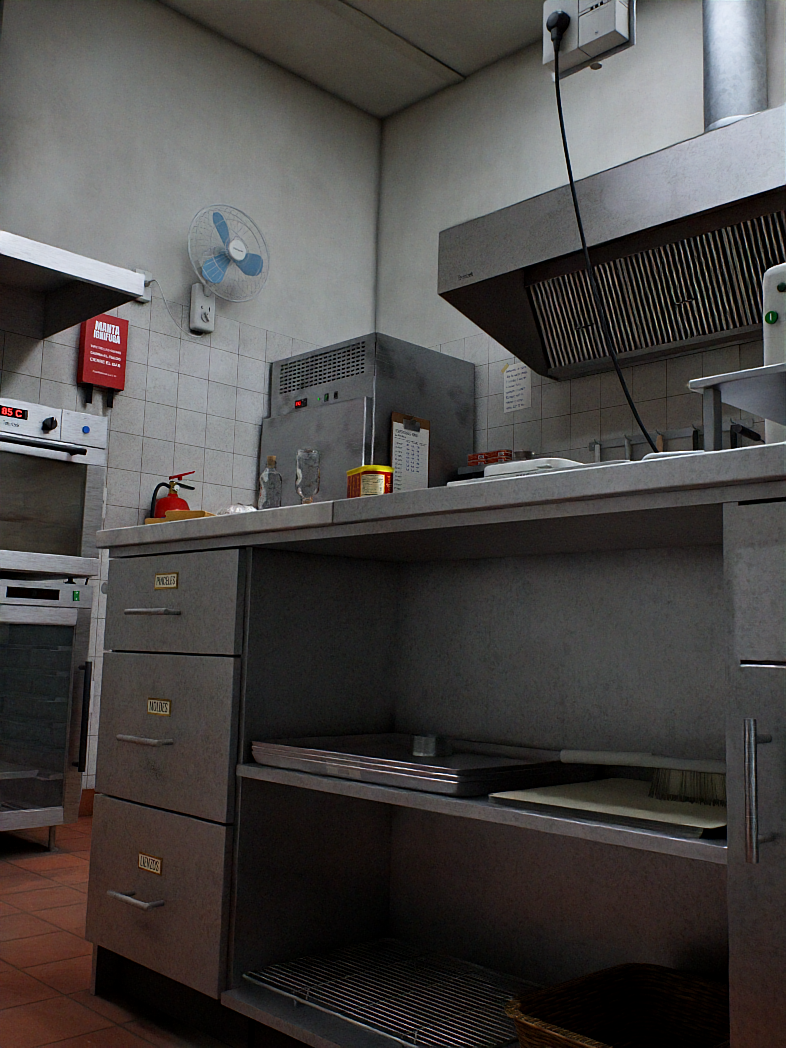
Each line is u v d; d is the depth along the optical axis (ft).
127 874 5.986
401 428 13.670
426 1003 4.860
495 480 4.190
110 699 6.347
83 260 10.484
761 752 3.325
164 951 5.629
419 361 14.095
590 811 3.890
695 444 12.192
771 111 9.403
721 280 11.804
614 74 13.843
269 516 5.267
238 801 5.405
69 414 10.570
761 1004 3.235
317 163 16.175
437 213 16.047
